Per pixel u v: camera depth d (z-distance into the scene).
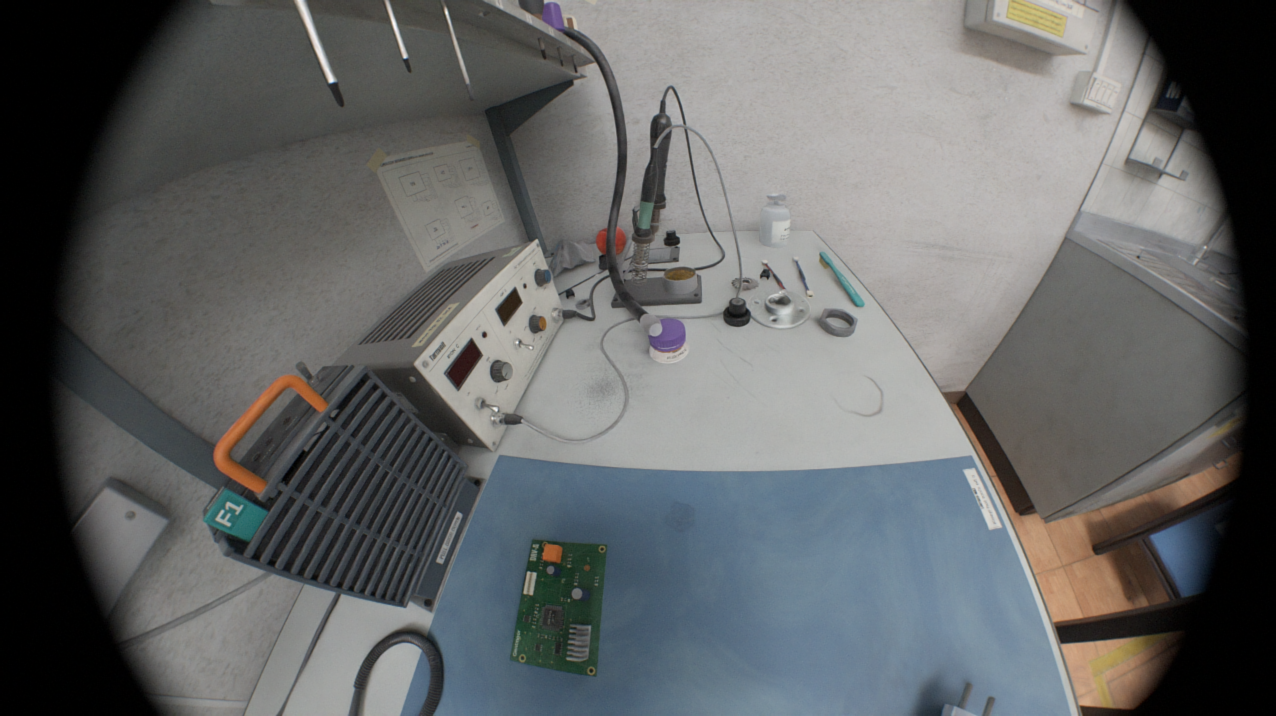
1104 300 0.347
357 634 0.155
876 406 0.264
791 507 0.212
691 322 0.416
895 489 0.199
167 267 0.094
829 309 0.371
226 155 0.115
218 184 0.123
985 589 0.121
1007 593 0.111
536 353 0.384
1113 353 0.331
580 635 0.158
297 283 0.228
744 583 0.178
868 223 0.621
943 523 0.166
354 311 0.310
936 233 0.583
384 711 0.113
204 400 0.133
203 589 0.096
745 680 0.131
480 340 0.276
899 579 0.150
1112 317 0.329
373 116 0.249
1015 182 0.416
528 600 0.184
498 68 0.278
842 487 0.213
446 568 0.202
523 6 0.204
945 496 0.180
